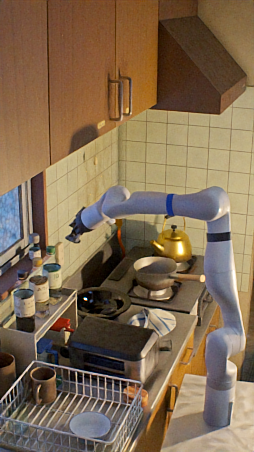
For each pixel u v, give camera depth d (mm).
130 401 1913
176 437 1862
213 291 1798
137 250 3059
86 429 1745
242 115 2750
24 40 1234
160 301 2562
